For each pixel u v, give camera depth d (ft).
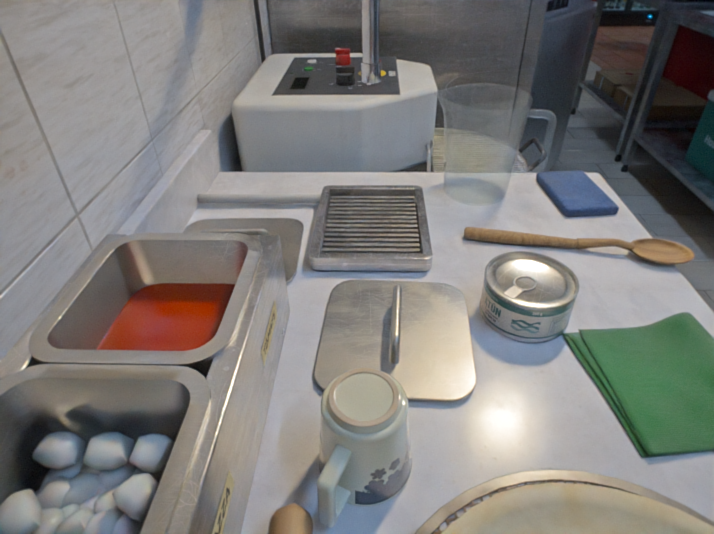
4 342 1.291
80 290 1.369
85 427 1.197
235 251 1.592
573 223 2.325
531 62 4.500
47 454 1.079
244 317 1.289
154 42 2.148
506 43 4.401
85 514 1.033
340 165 3.095
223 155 3.125
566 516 1.176
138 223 1.878
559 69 7.373
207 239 1.576
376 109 2.951
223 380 1.116
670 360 1.585
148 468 1.072
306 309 1.845
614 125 11.148
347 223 2.266
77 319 1.344
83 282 1.399
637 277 1.980
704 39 9.632
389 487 1.210
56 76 1.494
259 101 2.914
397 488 1.238
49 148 1.470
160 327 1.492
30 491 1.029
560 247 2.145
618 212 2.405
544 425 1.418
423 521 1.198
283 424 1.431
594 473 1.285
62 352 1.175
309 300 1.887
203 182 2.567
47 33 1.450
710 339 1.599
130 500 0.988
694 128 9.945
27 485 1.127
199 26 2.685
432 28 4.343
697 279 6.499
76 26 1.590
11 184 1.313
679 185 8.707
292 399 1.505
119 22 1.859
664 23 7.999
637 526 1.153
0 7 1.266
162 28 2.226
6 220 1.296
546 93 7.396
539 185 2.648
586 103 12.427
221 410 1.049
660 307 1.829
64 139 1.536
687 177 7.258
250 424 1.259
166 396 1.130
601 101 10.158
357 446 1.100
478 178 2.725
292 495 1.256
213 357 1.171
